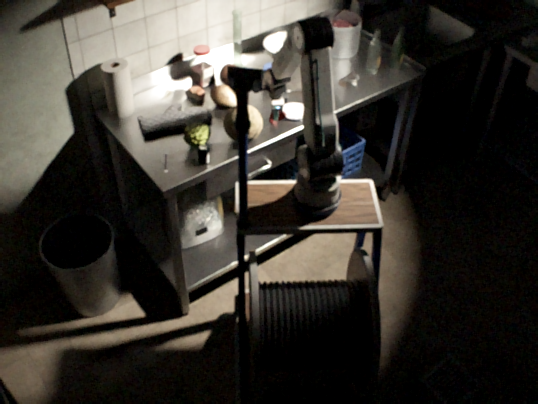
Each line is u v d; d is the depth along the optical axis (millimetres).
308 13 2912
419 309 2804
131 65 2456
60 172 2569
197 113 2399
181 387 2497
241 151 1793
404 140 3079
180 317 2754
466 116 3388
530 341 2666
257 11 2701
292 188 2116
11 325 2683
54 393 2446
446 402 2450
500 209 3294
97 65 2349
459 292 2877
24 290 2833
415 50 3442
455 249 3077
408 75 2690
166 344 2648
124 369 2549
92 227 2715
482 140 3425
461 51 2836
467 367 2575
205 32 2593
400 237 3132
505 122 3890
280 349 2020
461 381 2522
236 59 2750
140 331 2693
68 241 2733
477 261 3019
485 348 2645
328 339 2028
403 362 2598
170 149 2280
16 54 2091
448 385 2509
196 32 2562
